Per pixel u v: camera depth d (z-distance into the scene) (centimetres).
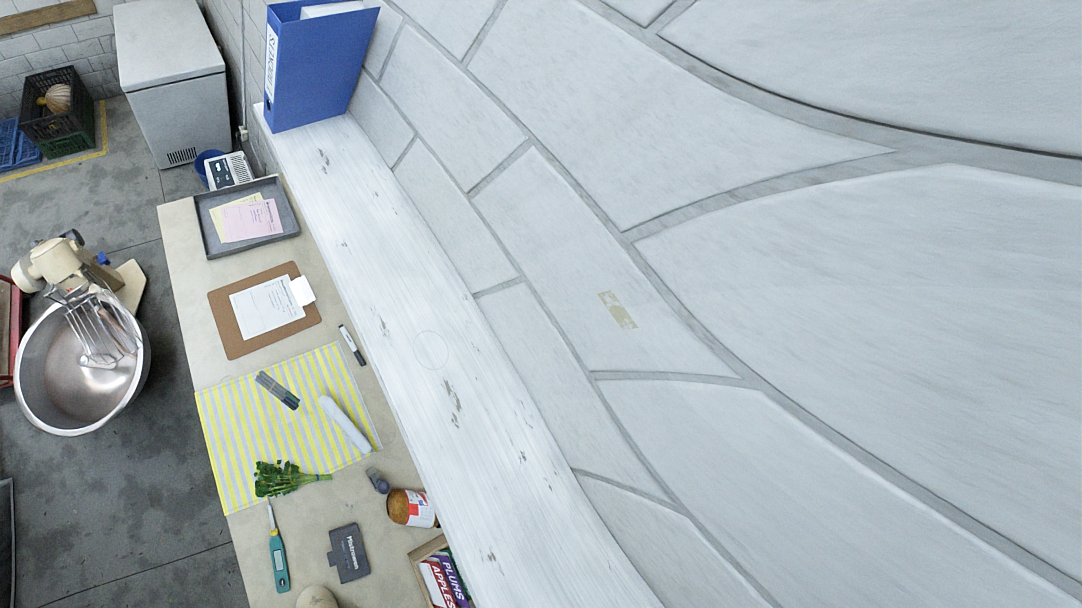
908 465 17.4
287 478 69.3
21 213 211.8
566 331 34.9
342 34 52.7
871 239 15.7
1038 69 13.2
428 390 43.0
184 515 126.8
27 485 129.7
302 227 109.9
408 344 46.6
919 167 14.7
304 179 63.3
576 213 31.2
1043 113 13.3
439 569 56.3
